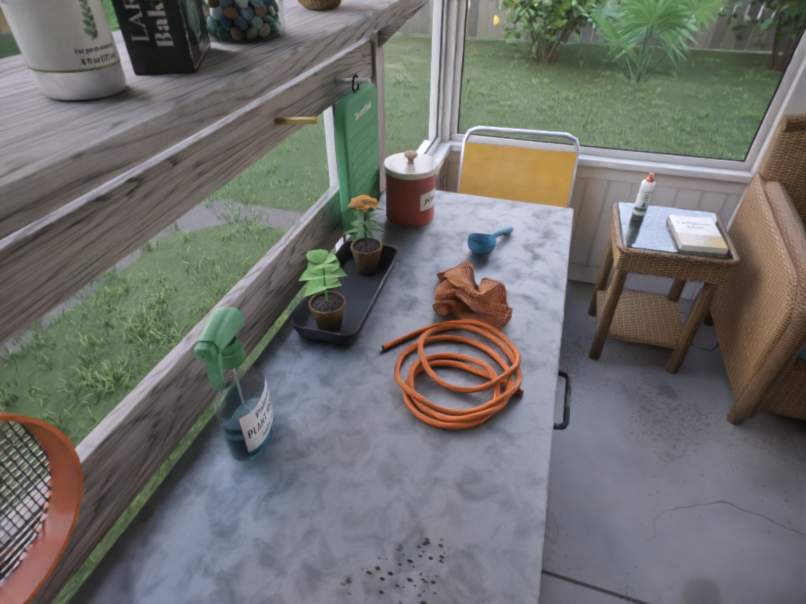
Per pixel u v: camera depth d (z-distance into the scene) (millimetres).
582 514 1550
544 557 1448
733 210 2115
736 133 4212
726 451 1734
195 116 349
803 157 1824
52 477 440
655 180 2127
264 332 830
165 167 552
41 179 253
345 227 994
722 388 1957
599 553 1459
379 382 753
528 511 595
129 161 302
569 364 2052
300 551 557
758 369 1620
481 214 1165
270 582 533
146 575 539
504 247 1052
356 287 935
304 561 549
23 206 247
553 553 1457
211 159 623
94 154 279
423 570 542
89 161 277
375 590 526
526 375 765
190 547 561
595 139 4136
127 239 520
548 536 1495
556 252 1038
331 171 1322
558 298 916
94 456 533
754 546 1483
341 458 649
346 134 881
